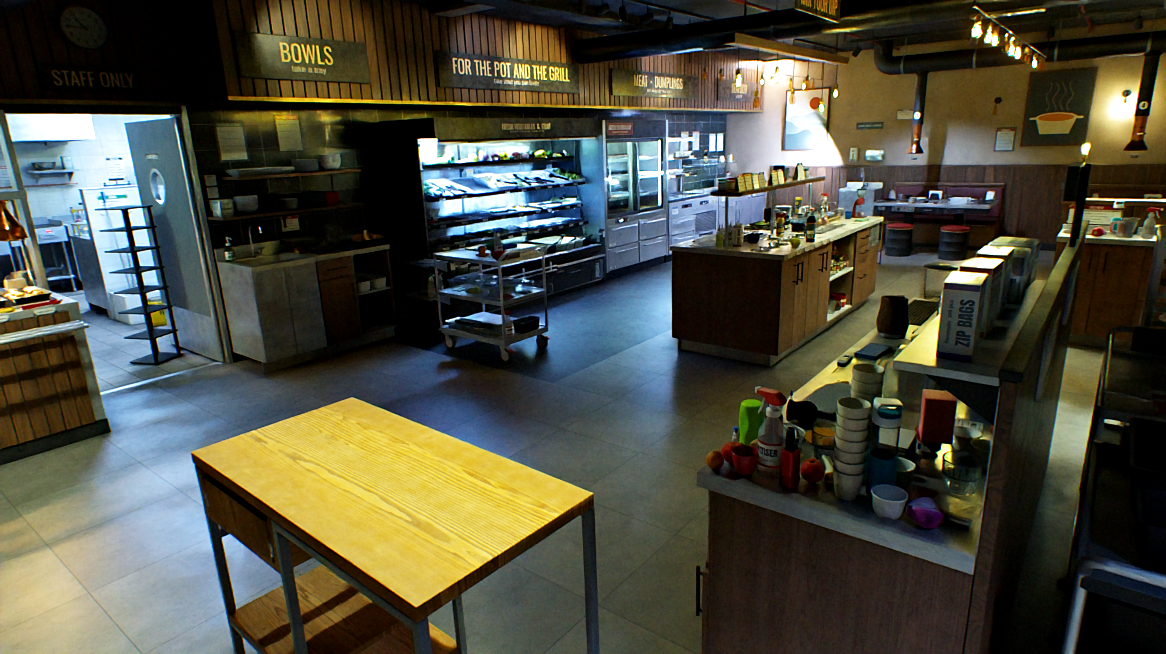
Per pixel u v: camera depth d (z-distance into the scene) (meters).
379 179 6.718
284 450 1.830
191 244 5.601
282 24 5.053
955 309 1.380
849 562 1.595
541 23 7.170
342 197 6.426
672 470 3.679
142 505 3.507
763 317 5.182
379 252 6.288
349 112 6.359
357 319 6.059
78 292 9.088
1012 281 1.815
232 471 1.720
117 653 2.470
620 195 8.923
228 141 5.537
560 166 8.460
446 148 7.162
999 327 1.620
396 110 6.761
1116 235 5.220
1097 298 5.319
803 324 5.539
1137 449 1.861
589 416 4.435
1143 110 7.972
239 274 5.373
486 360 5.650
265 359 5.443
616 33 8.034
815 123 11.246
